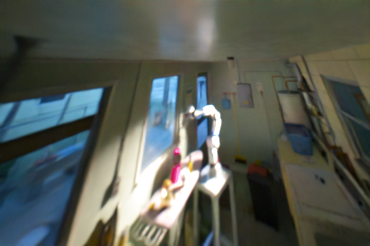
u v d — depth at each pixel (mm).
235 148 2921
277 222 1806
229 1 193
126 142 1291
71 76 1020
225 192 2294
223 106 3346
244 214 1954
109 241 960
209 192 1542
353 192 1221
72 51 633
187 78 2573
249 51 1054
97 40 415
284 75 3178
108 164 1121
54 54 717
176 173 1558
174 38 435
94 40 414
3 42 388
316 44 773
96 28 293
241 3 201
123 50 675
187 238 1586
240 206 2066
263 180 1986
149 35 379
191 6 204
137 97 1501
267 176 2032
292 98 2518
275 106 2984
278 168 2500
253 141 2862
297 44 735
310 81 2030
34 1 170
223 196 2227
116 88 1310
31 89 834
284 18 280
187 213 1761
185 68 2582
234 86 3479
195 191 1638
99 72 1202
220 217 1930
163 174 1608
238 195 2240
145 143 3884
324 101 1738
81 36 357
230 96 3410
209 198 2210
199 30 348
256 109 3089
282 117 2818
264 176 2013
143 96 1576
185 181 1476
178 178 1545
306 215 1122
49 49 547
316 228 1077
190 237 1578
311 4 215
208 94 3522
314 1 205
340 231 1033
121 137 1259
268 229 1768
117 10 207
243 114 3139
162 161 1634
